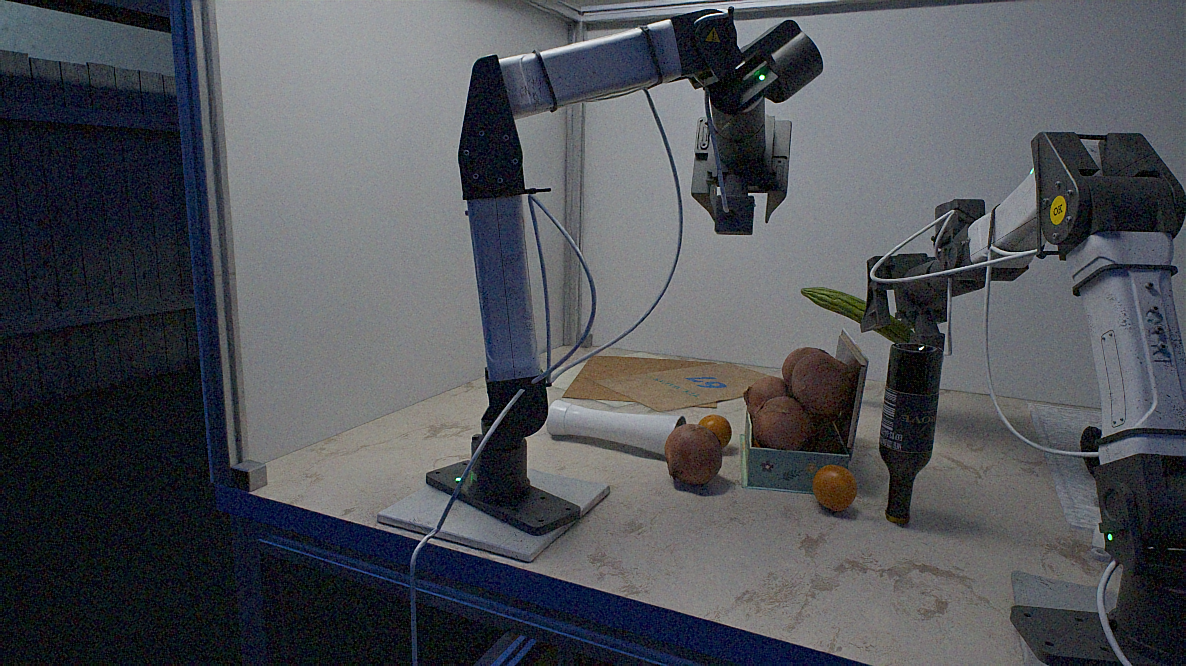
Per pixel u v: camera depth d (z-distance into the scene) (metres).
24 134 3.894
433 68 1.179
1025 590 0.677
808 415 0.911
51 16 7.427
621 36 0.744
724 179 0.872
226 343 0.855
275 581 0.936
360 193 1.064
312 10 0.951
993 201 1.305
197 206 0.824
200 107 0.794
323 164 0.996
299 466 0.953
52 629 2.077
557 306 1.650
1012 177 1.287
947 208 0.996
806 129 1.418
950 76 1.300
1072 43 1.218
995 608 0.665
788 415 0.899
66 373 4.212
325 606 2.219
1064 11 1.215
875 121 1.364
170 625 2.108
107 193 4.308
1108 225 0.637
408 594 0.800
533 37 1.438
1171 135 1.183
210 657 1.973
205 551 2.525
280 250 0.947
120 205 4.382
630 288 1.633
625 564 0.727
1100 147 0.725
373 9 1.048
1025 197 0.782
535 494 0.835
